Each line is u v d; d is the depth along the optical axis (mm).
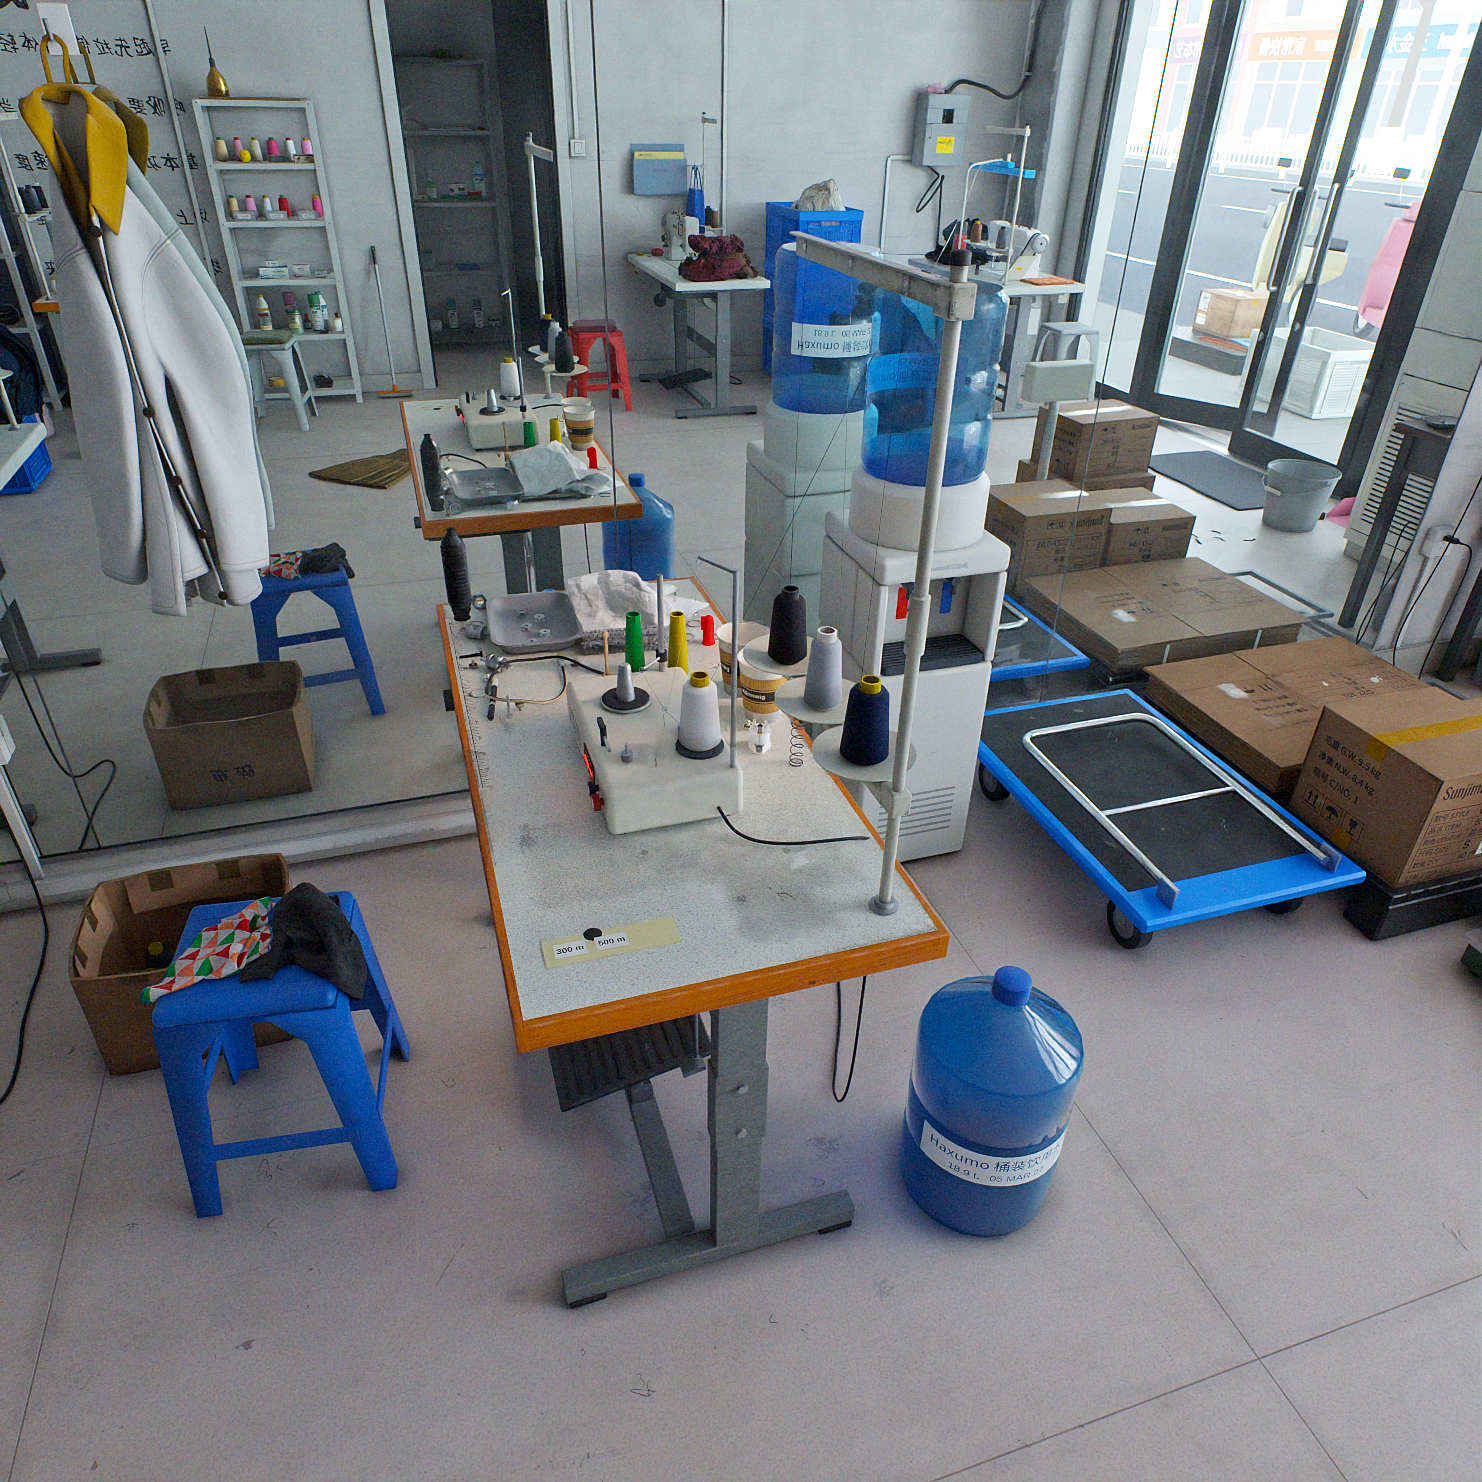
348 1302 1681
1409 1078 2107
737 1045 1480
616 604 2014
